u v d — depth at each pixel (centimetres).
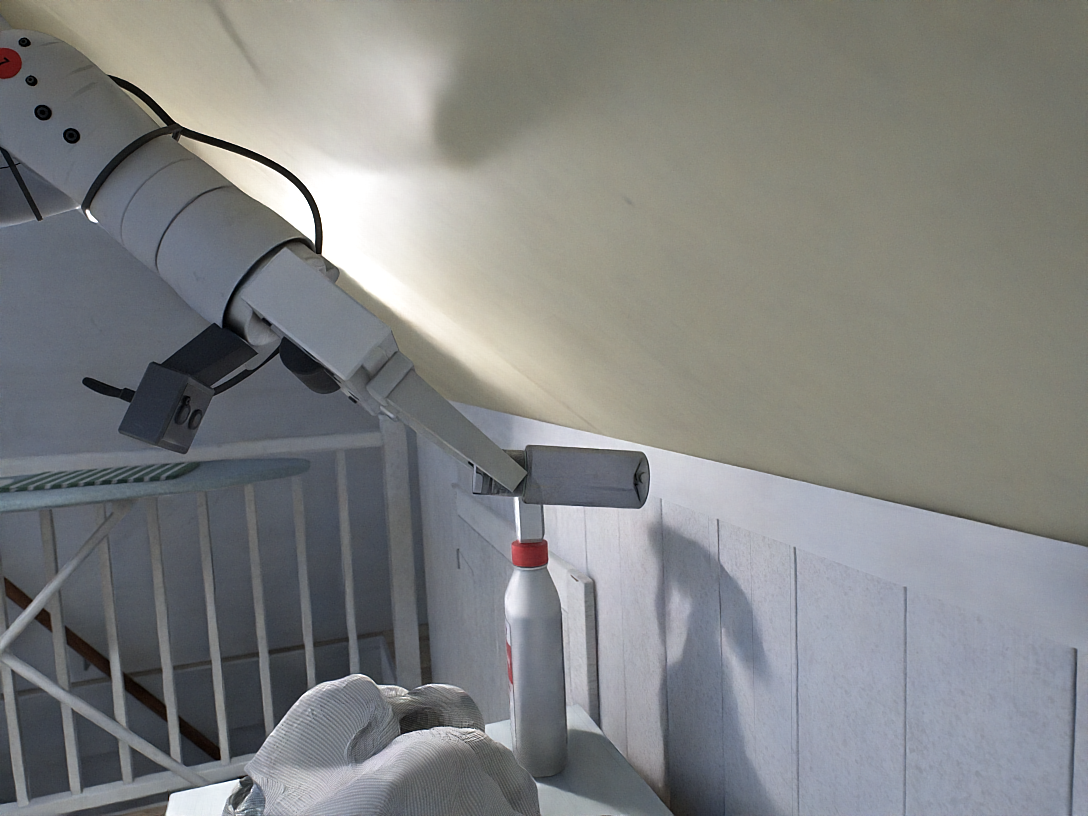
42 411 246.3
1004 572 31.6
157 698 253.5
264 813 43.1
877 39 14.2
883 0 13.4
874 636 41.2
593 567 80.8
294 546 277.9
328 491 281.2
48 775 248.4
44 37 38.2
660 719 67.6
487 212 36.5
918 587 36.2
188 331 260.9
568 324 45.6
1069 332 18.3
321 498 280.5
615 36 18.9
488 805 42.8
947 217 17.4
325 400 278.9
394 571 190.8
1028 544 30.4
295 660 273.9
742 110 18.5
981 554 32.6
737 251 25.0
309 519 279.3
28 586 247.7
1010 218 16.2
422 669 253.6
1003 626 33.3
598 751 66.7
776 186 20.4
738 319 29.8
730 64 17.3
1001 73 13.3
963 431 26.5
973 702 35.1
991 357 21.4
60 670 166.6
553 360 57.1
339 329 36.0
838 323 25.1
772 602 50.1
